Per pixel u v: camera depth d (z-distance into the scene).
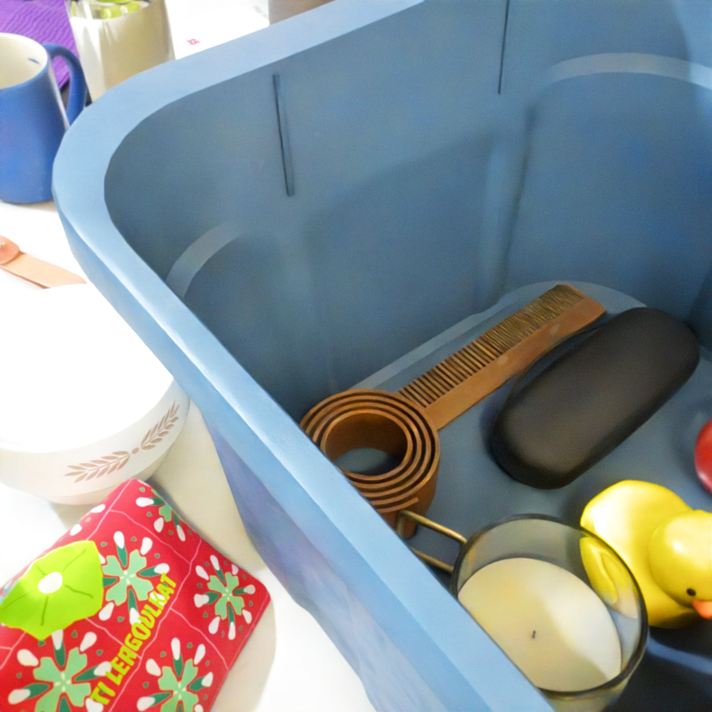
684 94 0.513
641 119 0.532
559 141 0.540
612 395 0.497
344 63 0.409
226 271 0.421
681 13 0.497
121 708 0.377
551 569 0.403
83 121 0.352
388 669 0.339
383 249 0.493
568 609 0.392
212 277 0.413
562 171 0.556
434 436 0.479
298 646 0.441
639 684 0.425
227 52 0.390
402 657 0.309
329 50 0.400
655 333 0.529
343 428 0.494
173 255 0.391
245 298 0.441
